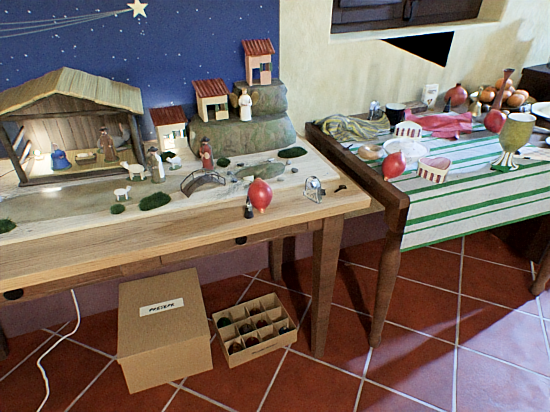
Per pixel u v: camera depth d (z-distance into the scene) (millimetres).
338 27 1620
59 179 1170
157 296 1569
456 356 1590
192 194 1119
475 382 1501
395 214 1240
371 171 1262
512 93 1785
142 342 1390
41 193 1117
